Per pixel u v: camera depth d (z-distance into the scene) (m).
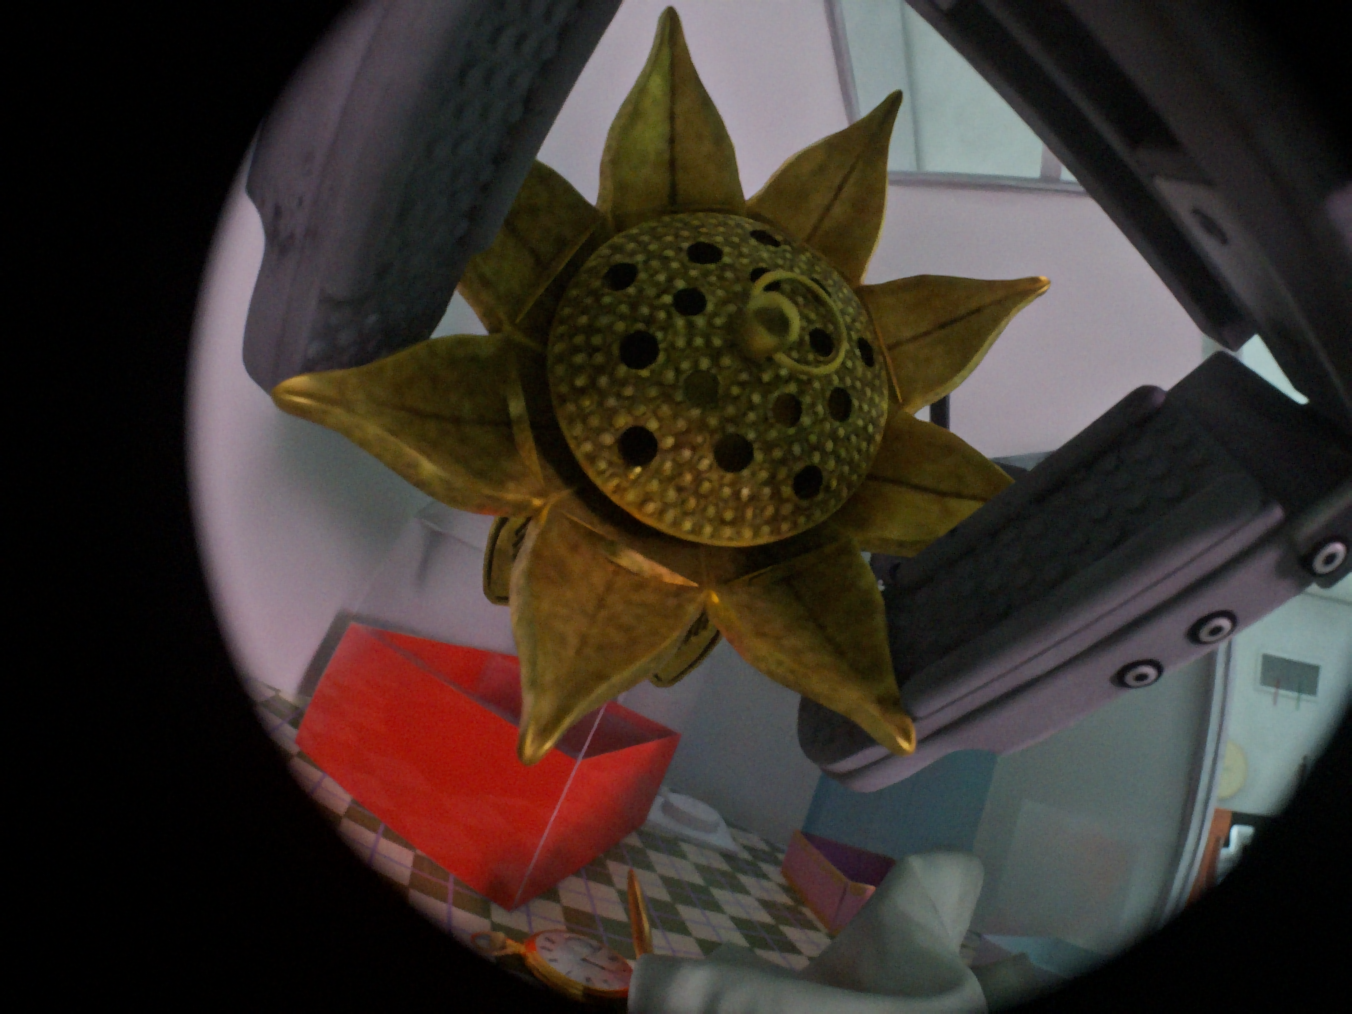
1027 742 0.065
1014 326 0.729
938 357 0.109
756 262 0.087
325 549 0.296
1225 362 0.065
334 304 0.052
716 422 0.077
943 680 0.064
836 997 0.128
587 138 0.419
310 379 0.053
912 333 0.112
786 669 0.075
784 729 0.537
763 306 0.074
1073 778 0.453
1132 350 0.666
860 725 0.070
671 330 0.078
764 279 0.082
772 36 0.623
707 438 0.077
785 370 0.082
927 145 2.351
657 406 0.076
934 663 0.070
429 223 0.059
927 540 0.092
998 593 0.070
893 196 0.934
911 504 0.100
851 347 0.092
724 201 0.105
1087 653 0.057
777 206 0.108
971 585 0.074
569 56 0.056
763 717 0.547
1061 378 0.670
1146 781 0.435
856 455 0.091
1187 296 0.066
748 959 0.241
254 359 0.053
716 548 0.094
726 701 0.564
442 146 0.050
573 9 0.053
